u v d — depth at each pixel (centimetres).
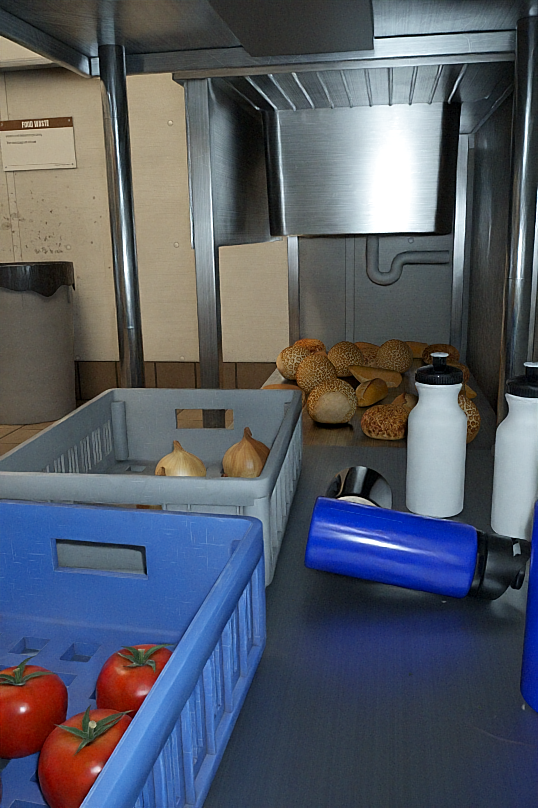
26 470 79.5
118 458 108.3
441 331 239.2
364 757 48.0
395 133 167.4
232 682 51.3
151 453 109.1
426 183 169.4
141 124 239.1
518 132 99.2
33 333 226.3
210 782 43.9
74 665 57.2
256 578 55.9
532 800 43.9
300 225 177.0
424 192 170.0
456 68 128.3
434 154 167.3
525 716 51.6
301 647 61.1
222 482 66.7
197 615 43.0
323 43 97.1
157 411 107.4
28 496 69.8
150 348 257.8
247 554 51.8
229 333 251.5
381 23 97.7
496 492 81.9
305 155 172.1
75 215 250.5
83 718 42.9
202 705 44.2
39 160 247.4
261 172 191.3
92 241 251.7
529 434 77.6
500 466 80.6
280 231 178.4
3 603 64.7
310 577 73.6
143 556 70.5
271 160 174.6
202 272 122.4
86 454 97.0
